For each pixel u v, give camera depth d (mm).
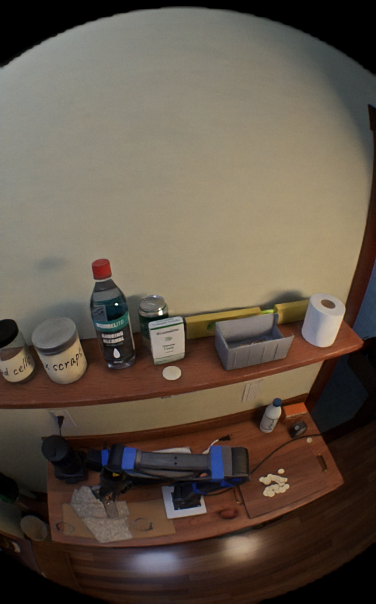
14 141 368
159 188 508
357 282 751
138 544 627
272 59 346
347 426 1844
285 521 1269
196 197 534
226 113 433
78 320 644
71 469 792
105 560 1027
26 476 1164
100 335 533
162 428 984
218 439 994
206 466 526
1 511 916
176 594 787
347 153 510
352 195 586
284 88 400
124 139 434
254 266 659
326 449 904
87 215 507
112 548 1128
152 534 667
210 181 518
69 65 295
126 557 1078
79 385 551
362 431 1765
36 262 534
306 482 786
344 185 566
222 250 617
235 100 416
